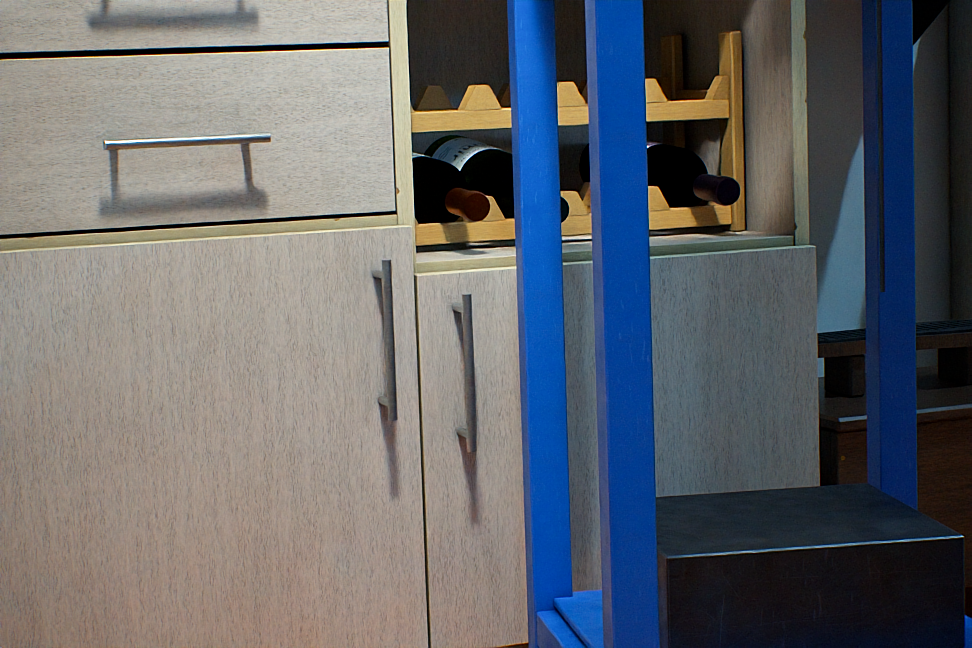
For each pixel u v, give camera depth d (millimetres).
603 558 1732
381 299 2125
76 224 2023
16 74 1988
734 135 2386
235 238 2062
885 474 2103
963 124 2818
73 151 2015
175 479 2064
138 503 2052
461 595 2190
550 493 2052
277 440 2099
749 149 2396
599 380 1710
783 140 2326
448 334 2156
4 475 2001
